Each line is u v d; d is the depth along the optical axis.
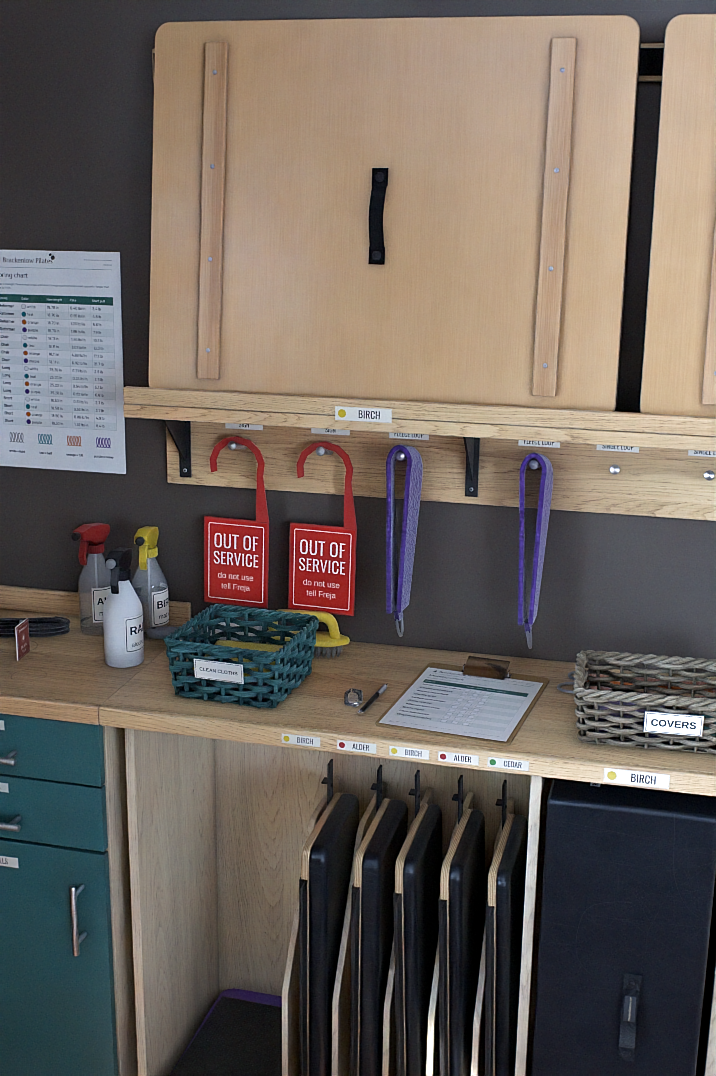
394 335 2.288
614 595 2.438
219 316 2.346
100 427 2.601
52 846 2.354
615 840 2.071
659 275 2.168
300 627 2.403
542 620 2.483
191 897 2.621
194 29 2.297
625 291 2.299
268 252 2.321
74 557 2.692
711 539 2.369
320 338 2.320
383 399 2.266
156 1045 2.488
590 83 2.151
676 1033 2.130
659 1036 2.138
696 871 2.052
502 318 2.239
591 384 2.219
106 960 2.382
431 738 2.137
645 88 2.209
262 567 2.529
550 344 2.212
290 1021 2.396
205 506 2.593
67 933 2.388
